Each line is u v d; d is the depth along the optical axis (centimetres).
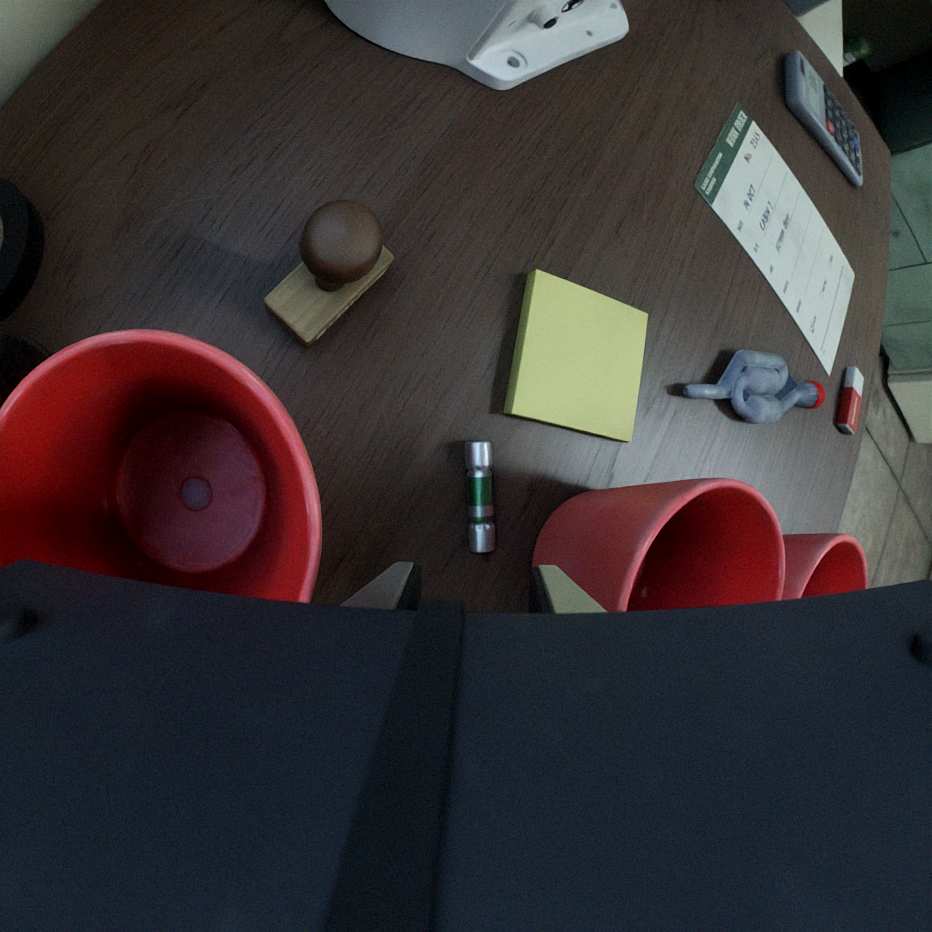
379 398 22.5
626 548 17.3
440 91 22.5
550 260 25.5
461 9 18.3
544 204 25.2
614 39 26.2
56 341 16.6
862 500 172.7
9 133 13.9
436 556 23.9
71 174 15.9
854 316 38.8
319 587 21.9
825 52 45.3
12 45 11.8
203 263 19.1
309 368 21.3
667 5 28.9
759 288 32.3
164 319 18.6
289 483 14.1
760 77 33.4
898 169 92.1
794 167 34.8
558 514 25.0
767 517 19.8
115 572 15.5
